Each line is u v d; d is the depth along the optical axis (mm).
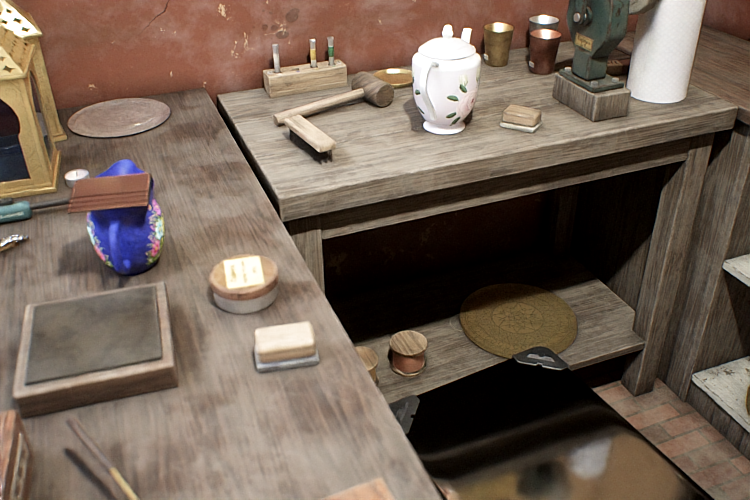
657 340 1900
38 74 1365
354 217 1383
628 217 2024
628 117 1526
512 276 2147
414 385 1778
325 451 771
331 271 2042
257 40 1657
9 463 682
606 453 1373
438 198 1432
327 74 1675
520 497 1295
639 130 1494
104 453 774
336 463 757
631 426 1427
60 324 894
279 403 830
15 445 709
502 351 1844
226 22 1613
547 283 2115
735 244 1719
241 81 1689
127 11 1530
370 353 1770
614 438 1403
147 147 1402
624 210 2034
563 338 1885
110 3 1511
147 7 1540
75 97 1575
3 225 1170
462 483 1322
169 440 788
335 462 758
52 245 1117
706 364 1916
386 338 1926
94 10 1506
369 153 1408
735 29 1957
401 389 1767
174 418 814
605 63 1504
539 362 1581
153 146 1405
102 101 1599
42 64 1361
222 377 868
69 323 896
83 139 1438
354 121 1536
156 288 960
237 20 1619
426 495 722
